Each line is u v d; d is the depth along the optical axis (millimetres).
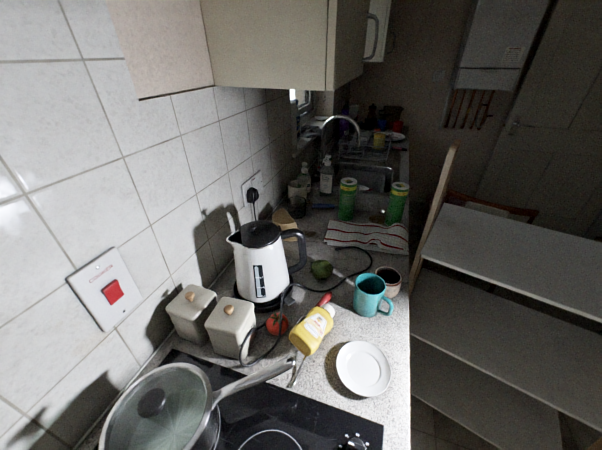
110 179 467
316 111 2028
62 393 455
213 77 686
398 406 549
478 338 1098
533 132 2111
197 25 607
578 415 875
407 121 2502
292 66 611
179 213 641
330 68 590
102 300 484
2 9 315
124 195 497
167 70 550
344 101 2298
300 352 643
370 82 2426
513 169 2301
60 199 401
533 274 835
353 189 1044
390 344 662
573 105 1966
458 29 2057
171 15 538
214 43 638
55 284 415
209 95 671
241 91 803
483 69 1914
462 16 2012
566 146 2095
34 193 371
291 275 829
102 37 419
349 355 630
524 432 1179
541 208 2398
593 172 2142
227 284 826
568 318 1788
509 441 1152
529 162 2238
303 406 542
